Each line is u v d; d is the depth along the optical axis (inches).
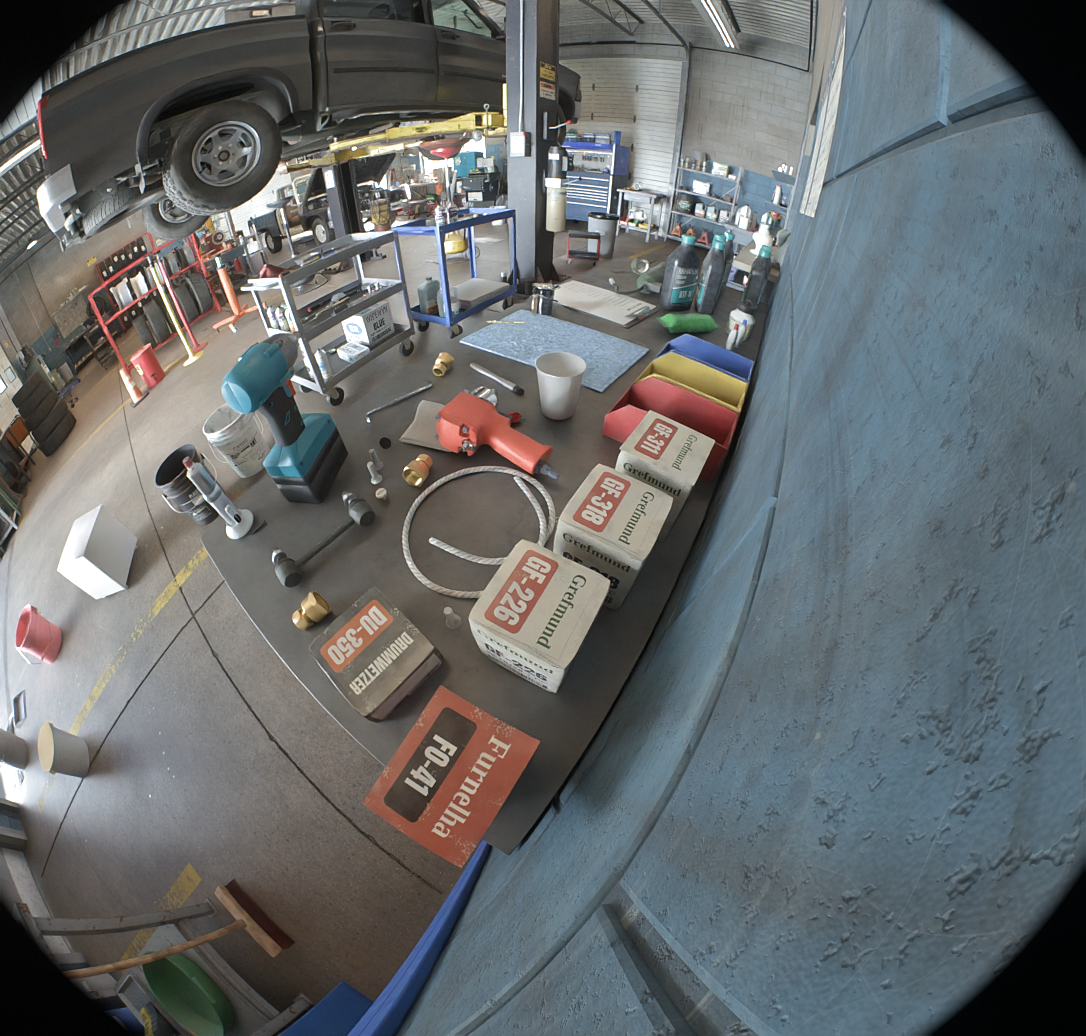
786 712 2.65
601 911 2.71
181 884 18.76
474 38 53.35
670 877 2.30
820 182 12.07
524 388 26.20
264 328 121.99
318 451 18.85
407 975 4.23
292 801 33.33
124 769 27.62
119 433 85.82
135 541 54.79
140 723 34.04
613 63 120.34
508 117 75.94
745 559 7.15
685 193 177.51
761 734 2.83
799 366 9.04
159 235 61.03
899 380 2.70
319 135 60.29
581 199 192.99
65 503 64.40
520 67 58.02
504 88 68.66
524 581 12.02
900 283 2.78
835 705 2.00
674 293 34.78
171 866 20.18
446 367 27.28
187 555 55.61
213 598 50.66
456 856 4.88
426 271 147.18
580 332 31.66
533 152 84.06
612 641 15.33
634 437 16.25
